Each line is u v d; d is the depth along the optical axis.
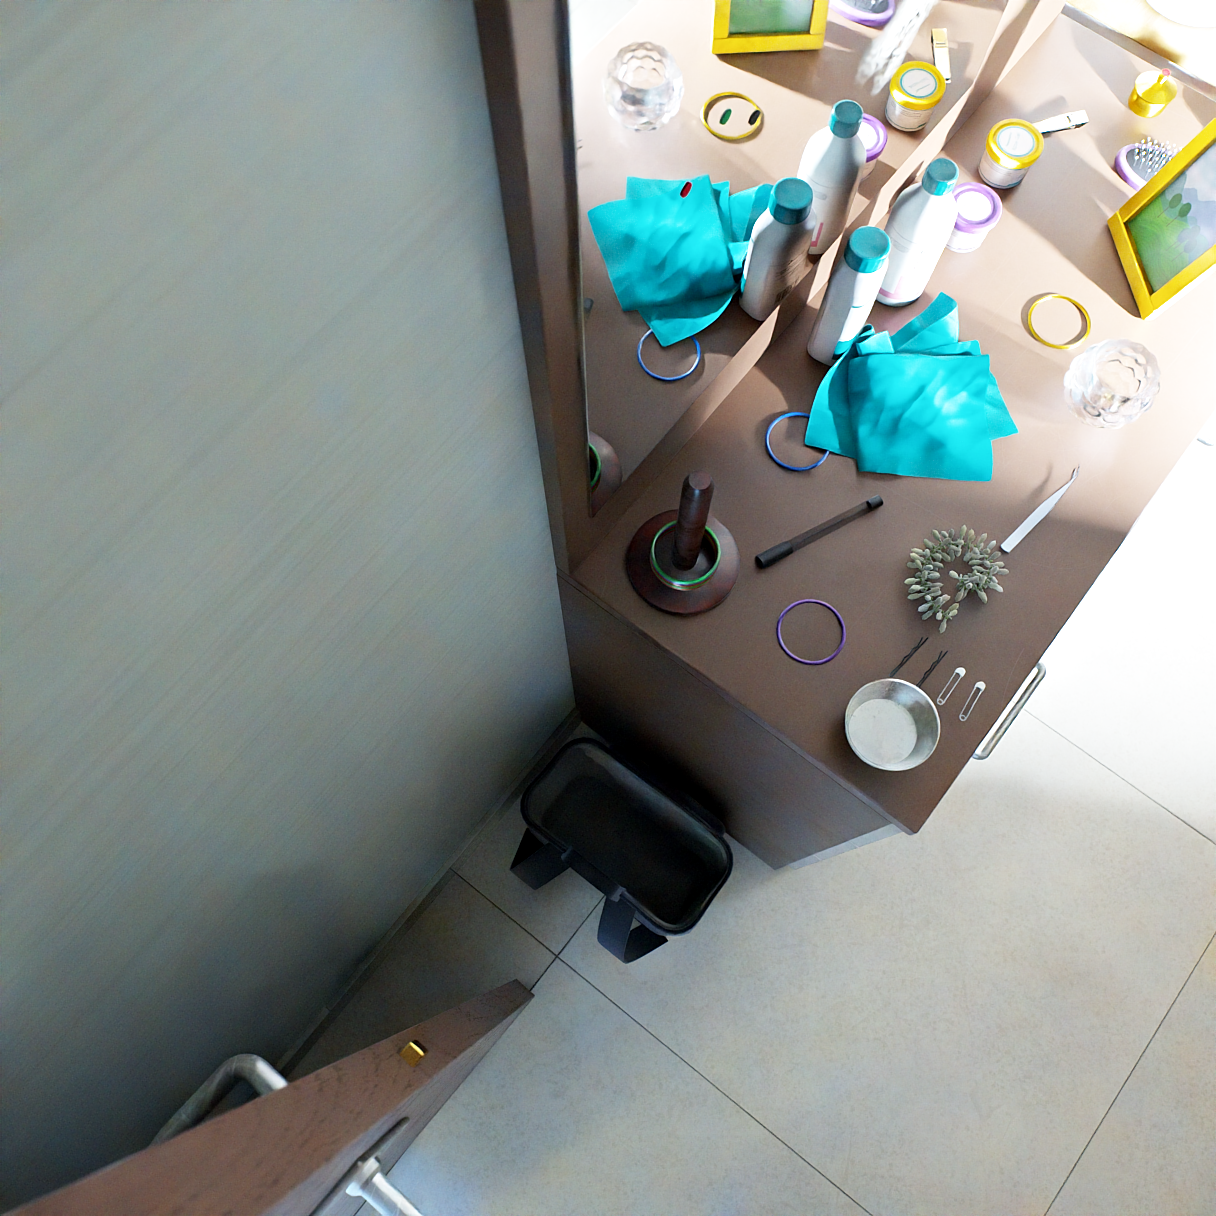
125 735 0.554
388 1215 0.629
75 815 0.565
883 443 1.065
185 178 0.351
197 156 0.349
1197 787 1.741
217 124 0.347
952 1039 1.623
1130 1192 1.564
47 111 0.295
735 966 1.650
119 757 0.564
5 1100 0.742
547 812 1.710
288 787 0.813
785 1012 1.631
